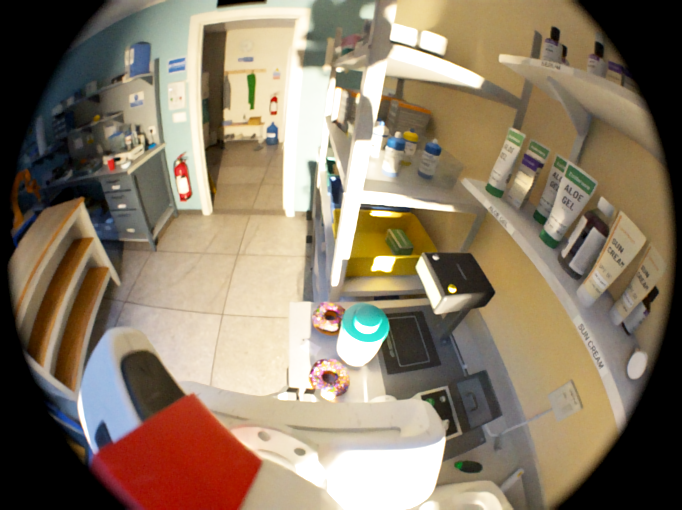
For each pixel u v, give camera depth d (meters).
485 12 0.466
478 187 0.452
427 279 0.486
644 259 0.136
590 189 0.229
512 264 0.564
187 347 1.301
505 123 0.551
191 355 1.267
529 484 0.247
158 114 1.591
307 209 2.633
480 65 0.597
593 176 0.287
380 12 0.297
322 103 1.923
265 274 1.948
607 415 0.152
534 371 0.419
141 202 1.626
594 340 0.161
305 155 2.233
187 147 1.939
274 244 2.252
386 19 0.307
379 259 0.788
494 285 0.634
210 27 2.497
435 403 0.433
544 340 0.413
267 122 4.469
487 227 0.678
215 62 3.385
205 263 1.915
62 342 0.689
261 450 0.084
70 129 1.127
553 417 0.305
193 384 0.140
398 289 0.821
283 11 1.293
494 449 0.381
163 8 0.930
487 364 0.589
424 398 0.443
